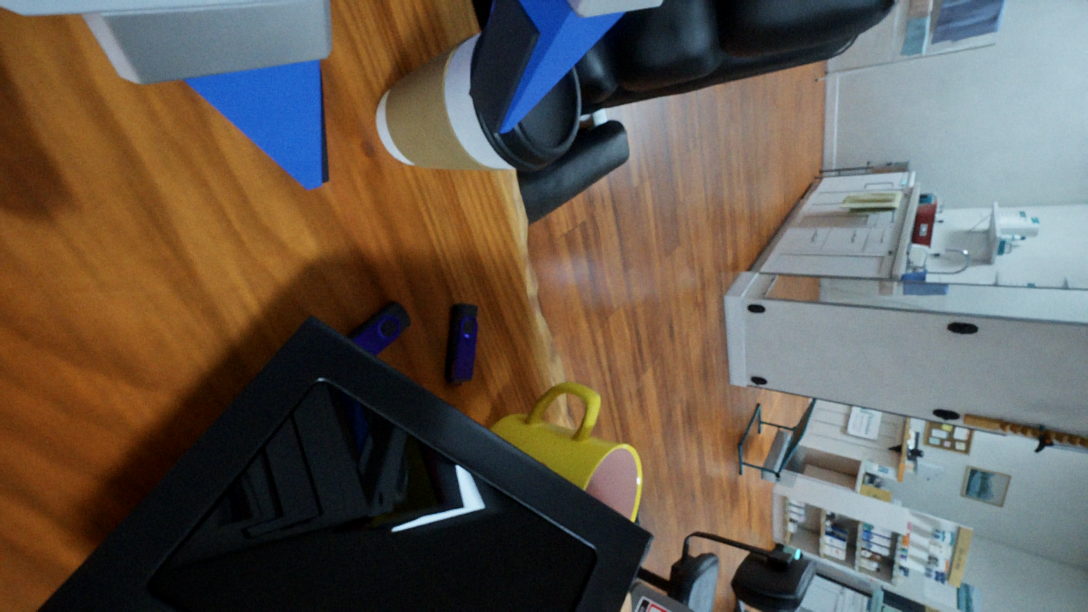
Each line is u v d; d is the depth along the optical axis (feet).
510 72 0.353
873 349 8.729
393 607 0.620
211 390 0.697
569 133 0.740
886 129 15.415
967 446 18.895
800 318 9.275
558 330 5.549
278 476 0.624
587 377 6.157
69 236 0.568
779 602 5.161
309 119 0.260
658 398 7.975
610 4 0.289
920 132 14.961
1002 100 13.618
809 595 18.594
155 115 0.615
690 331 8.760
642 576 6.761
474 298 1.090
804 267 10.317
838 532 16.024
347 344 0.694
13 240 0.536
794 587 5.227
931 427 19.344
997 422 8.043
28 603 0.581
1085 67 12.537
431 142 0.749
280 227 0.747
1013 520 19.360
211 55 0.181
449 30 0.953
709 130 8.437
